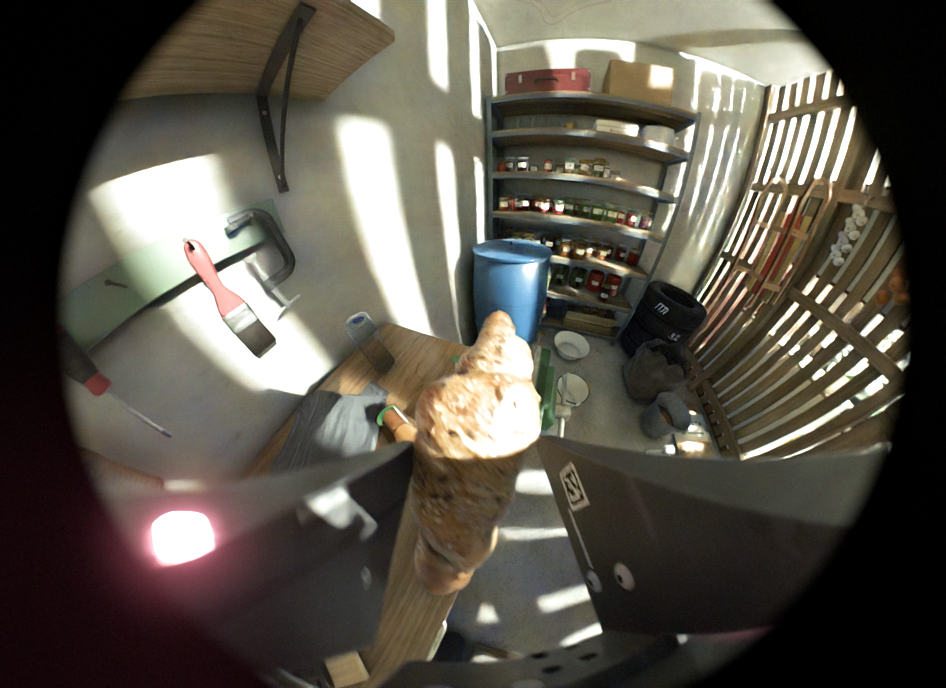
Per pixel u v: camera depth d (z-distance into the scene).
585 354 1.302
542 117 0.849
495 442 0.053
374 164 0.345
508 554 0.427
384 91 0.249
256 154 0.109
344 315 0.401
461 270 1.042
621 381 1.161
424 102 0.378
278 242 0.185
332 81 0.110
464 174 0.786
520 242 1.011
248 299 0.175
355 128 0.249
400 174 0.440
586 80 0.445
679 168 0.652
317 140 0.193
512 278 0.800
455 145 0.633
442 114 0.477
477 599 0.256
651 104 0.382
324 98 0.140
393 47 0.174
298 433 0.227
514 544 0.464
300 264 0.264
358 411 0.283
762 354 0.388
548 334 1.667
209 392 0.104
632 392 1.019
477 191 0.981
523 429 0.060
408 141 0.408
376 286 0.491
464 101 0.550
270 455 0.173
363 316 0.315
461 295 1.121
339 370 0.376
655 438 0.752
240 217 0.114
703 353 0.913
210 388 0.107
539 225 1.427
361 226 0.385
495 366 0.079
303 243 0.258
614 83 0.402
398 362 0.407
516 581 0.319
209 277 0.094
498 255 0.793
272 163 0.135
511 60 0.592
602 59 0.402
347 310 0.408
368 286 0.461
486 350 0.087
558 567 0.347
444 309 0.946
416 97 0.341
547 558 0.390
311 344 0.318
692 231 0.848
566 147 0.942
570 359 1.350
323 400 0.293
